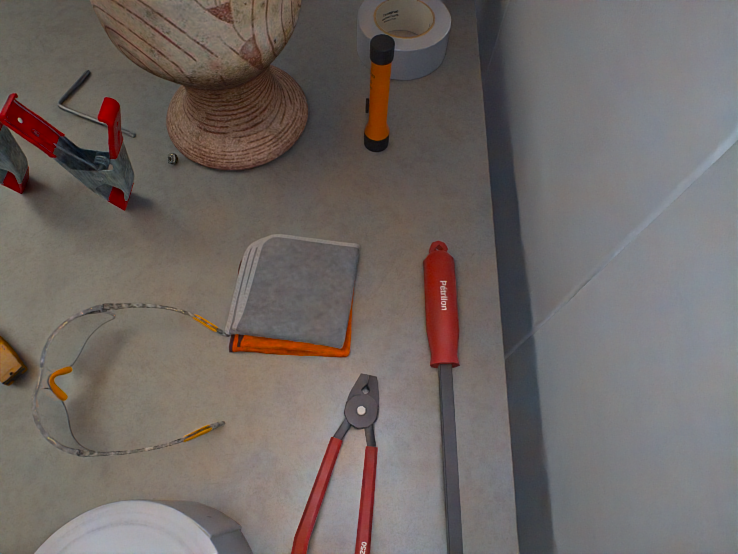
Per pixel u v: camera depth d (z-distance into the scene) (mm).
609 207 401
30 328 510
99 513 345
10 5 719
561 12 521
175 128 604
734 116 265
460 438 472
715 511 265
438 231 568
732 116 266
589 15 452
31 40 688
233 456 461
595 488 401
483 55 885
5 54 676
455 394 490
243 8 408
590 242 432
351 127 631
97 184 524
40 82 655
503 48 750
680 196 310
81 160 505
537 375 546
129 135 616
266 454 463
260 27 432
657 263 331
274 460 461
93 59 674
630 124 373
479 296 535
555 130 526
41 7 718
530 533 542
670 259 317
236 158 588
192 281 536
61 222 564
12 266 540
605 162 411
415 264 550
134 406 479
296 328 495
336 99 650
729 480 256
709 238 281
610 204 399
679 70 315
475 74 674
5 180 564
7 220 564
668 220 321
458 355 507
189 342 507
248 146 589
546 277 533
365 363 501
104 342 505
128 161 521
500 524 441
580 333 444
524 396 586
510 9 720
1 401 478
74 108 636
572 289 466
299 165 604
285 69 671
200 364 498
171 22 398
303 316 504
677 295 308
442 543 434
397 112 643
